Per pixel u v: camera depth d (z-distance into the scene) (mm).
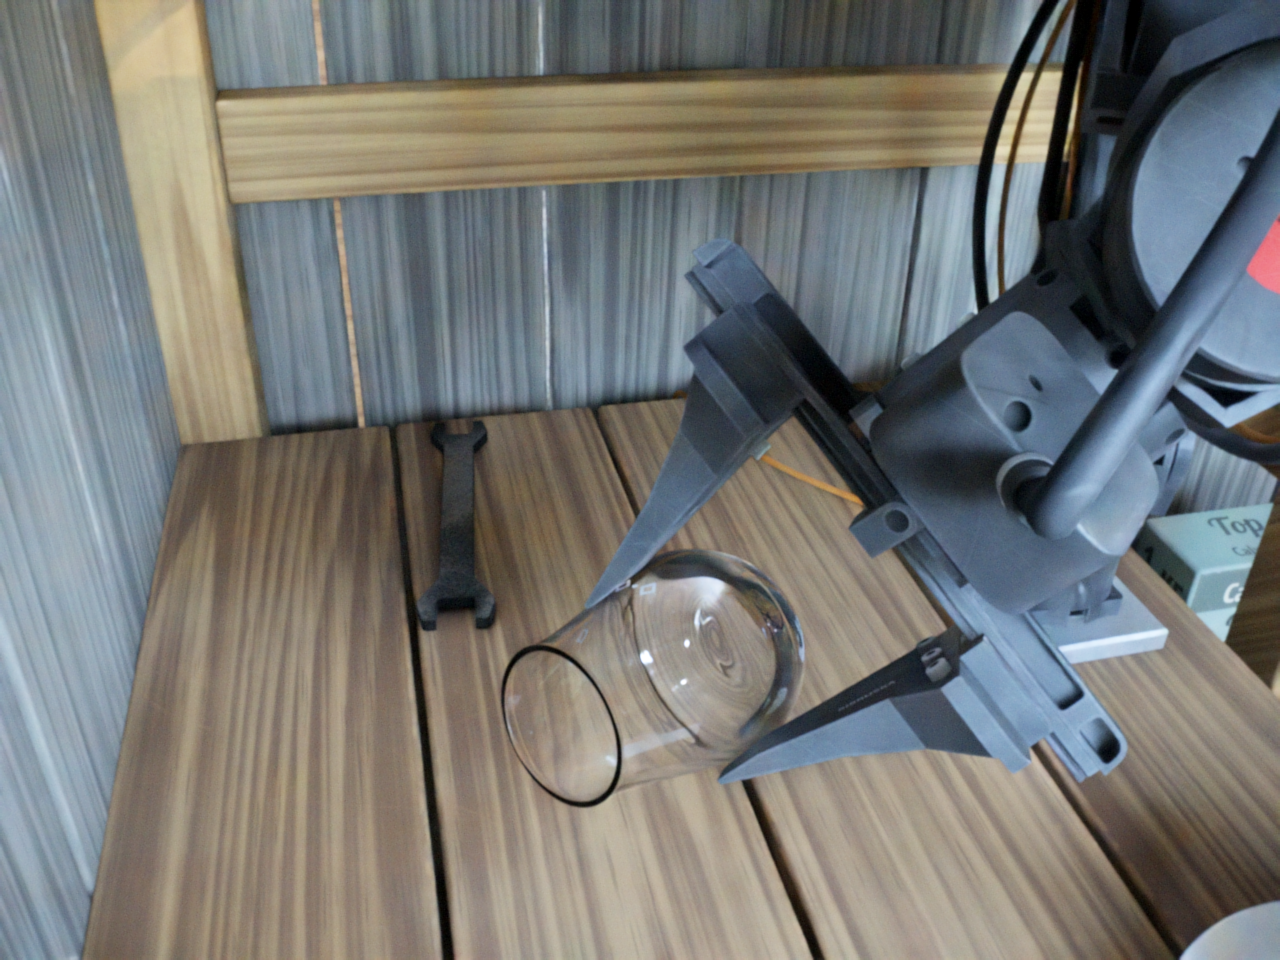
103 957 410
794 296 822
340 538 635
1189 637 575
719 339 297
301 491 675
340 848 456
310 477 688
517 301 775
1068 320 275
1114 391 162
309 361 766
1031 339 233
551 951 418
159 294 670
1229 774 496
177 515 651
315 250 729
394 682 538
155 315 677
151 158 631
